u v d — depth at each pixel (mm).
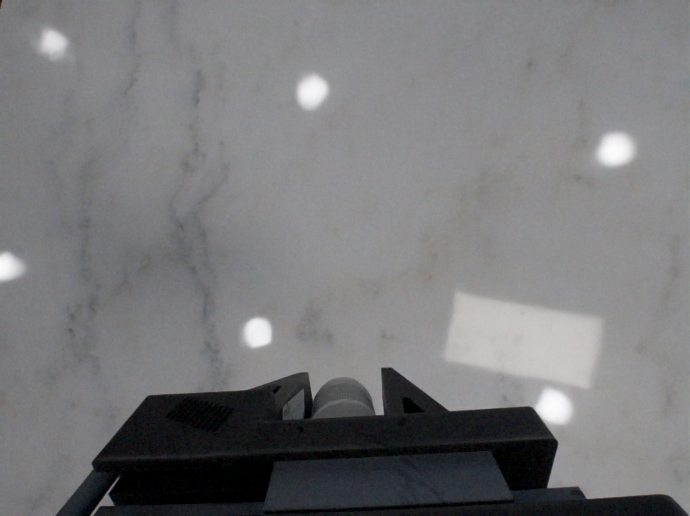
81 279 289
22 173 295
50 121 293
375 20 271
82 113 290
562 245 258
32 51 295
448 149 265
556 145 259
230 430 58
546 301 259
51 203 292
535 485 55
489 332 262
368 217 270
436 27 267
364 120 271
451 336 264
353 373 270
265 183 277
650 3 254
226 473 59
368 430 55
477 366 262
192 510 51
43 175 293
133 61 287
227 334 278
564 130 259
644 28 254
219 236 280
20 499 293
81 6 291
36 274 293
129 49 287
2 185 296
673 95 252
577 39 258
